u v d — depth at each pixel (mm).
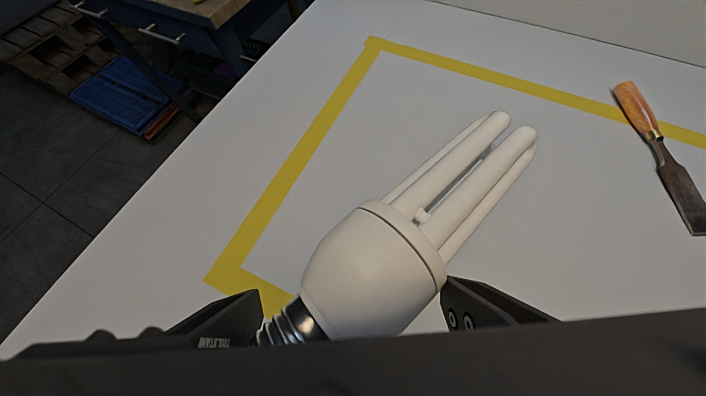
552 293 291
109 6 657
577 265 304
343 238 79
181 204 354
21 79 1537
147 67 1002
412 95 438
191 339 53
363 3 572
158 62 1511
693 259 303
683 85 435
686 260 302
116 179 1184
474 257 312
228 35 574
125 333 283
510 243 318
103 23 825
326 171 373
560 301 287
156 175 377
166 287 304
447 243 94
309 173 372
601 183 353
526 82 446
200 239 331
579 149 379
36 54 1242
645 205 336
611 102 421
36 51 1254
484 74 457
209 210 349
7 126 1360
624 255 307
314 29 532
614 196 343
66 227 1080
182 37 605
